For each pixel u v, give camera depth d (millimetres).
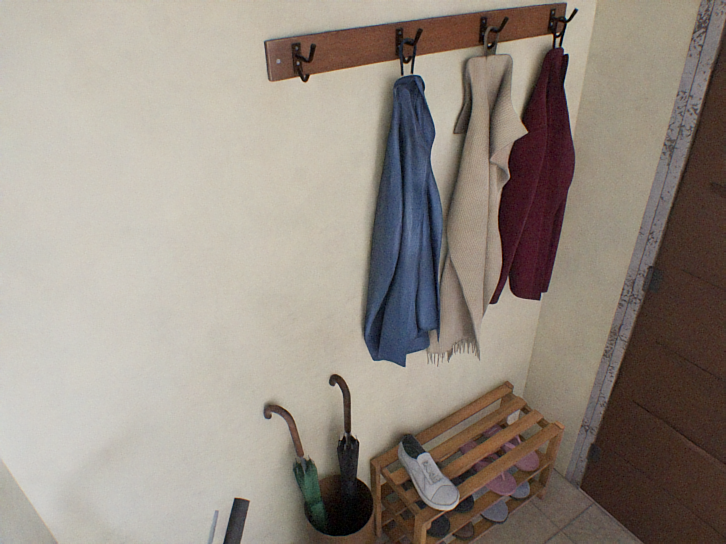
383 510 1925
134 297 998
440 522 1631
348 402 1363
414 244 1207
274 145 1017
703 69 1167
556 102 1300
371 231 1260
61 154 817
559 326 1833
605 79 1385
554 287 1793
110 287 963
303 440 1478
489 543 1859
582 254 1646
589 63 1409
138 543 1303
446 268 1436
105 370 1034
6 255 837
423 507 1656
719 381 1382
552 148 1363
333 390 1451
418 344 1465
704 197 1267
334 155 1104
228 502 1422
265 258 1126
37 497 1076
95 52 779
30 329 913
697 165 1256
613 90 1377
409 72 1113
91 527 1194
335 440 1562
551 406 2004
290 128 1020
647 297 1497
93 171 856
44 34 732
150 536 1315
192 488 1320
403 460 1646
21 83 744
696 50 1166
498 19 1159
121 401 1087
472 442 1910
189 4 821
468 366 1788
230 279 1101
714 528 1541
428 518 1512
